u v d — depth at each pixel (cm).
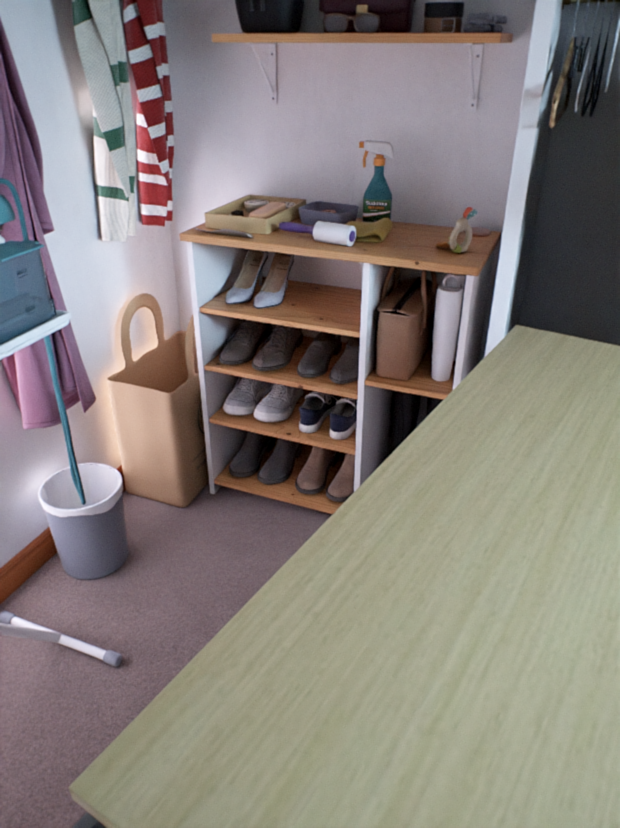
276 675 55.8
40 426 164.9
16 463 179.8
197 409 213.6
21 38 155.4
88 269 191.9
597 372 106.3
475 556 68.6
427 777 48.1
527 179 133.5
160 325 226.5
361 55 177.5
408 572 66.5
